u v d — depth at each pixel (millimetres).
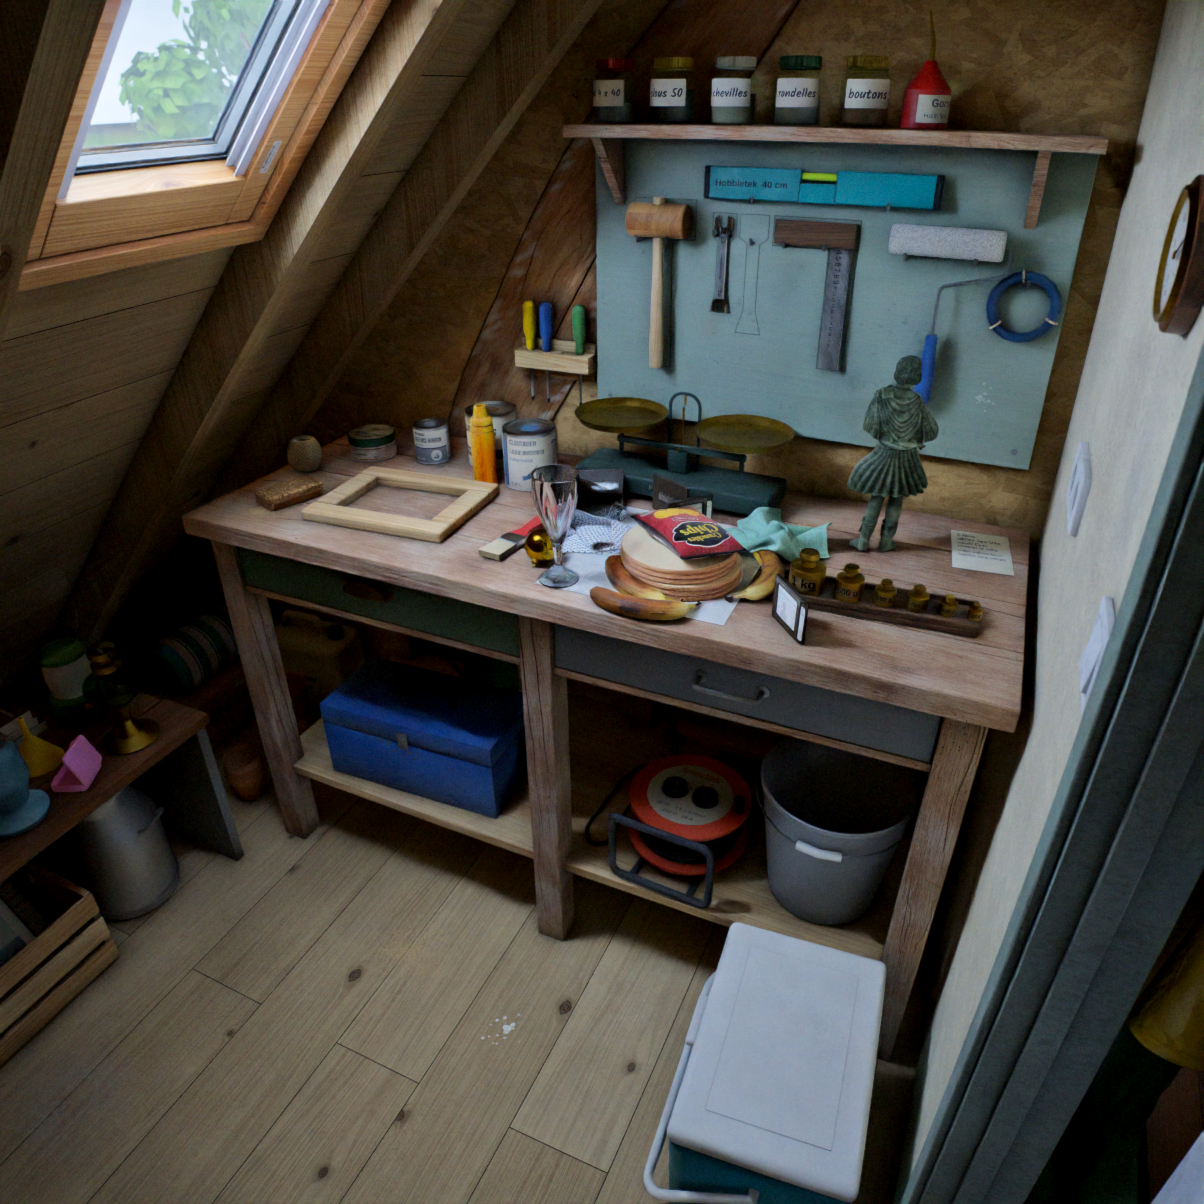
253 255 1424
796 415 1646
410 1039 1630
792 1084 1242
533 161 1660
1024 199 1325
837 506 1671
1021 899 810
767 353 1614
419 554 1508
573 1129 1481
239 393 1948
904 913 1394
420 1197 1381
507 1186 1397
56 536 1826
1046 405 1477
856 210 1436
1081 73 1240
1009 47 1263
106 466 1740
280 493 1674
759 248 1532
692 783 1735
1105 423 1045
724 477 1669
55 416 1438
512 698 1890
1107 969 762
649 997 1709
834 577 1381
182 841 2074
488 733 1787
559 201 1670
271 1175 1406
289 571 1658
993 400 1483
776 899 1638
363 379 2081
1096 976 770
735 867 1716
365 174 1553
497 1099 1528
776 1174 1143
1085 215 1300
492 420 1790
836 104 1400
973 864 1465
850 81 1266
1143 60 1200
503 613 1473
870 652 1235
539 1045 1621
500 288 1814
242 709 2441
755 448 1519
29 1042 1605
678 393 1639
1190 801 657
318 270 1736
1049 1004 796
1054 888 747
